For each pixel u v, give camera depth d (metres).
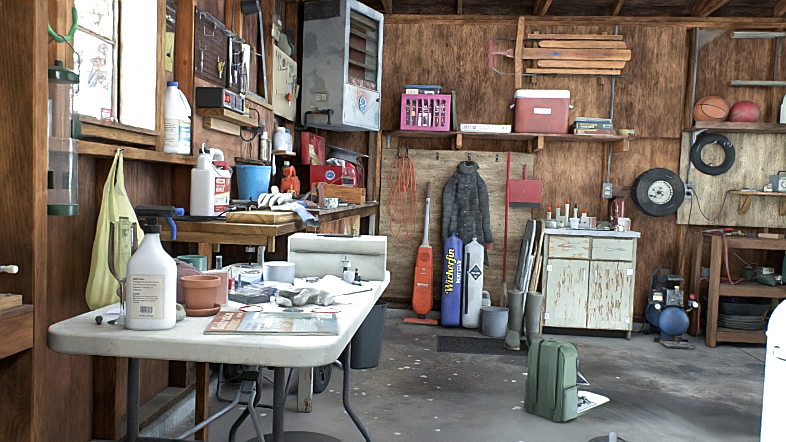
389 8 4.931
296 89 4.504
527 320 4.257
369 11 4.612
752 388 3.534
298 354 1.200
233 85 3.304
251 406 1.510
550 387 2.876
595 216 5.061
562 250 4.574
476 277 4.735
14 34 1.085
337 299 1.650
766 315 4.976
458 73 5.009
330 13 4.417
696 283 4.799
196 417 2.348
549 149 5.068
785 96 4.660
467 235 4.914
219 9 3.312
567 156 5.058
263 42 3.983
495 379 3.513
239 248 2.857
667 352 4.286
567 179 5.067
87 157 2.172
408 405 3.036
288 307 1.574
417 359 3.867
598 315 4.572
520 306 4.264
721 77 4.916
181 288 1.538
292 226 2.487
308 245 2.076
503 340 4.430
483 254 4.803
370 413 2.909
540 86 4.954
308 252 2.073
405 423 2.801
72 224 2.102
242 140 3.465
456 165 5.038
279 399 1.346
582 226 4.818
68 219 2.079
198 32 2.826
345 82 4.397
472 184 4.919
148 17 2.445
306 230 2.770
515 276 4.929
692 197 4.859
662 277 4.575
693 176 4.877
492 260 5.049
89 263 2.211
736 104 4.672
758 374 3.827
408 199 5.088
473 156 5.021
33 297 1.108
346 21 4.363
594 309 4.574
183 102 2.632
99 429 2.274
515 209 5.011
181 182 2.829
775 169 4.817
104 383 2.263
